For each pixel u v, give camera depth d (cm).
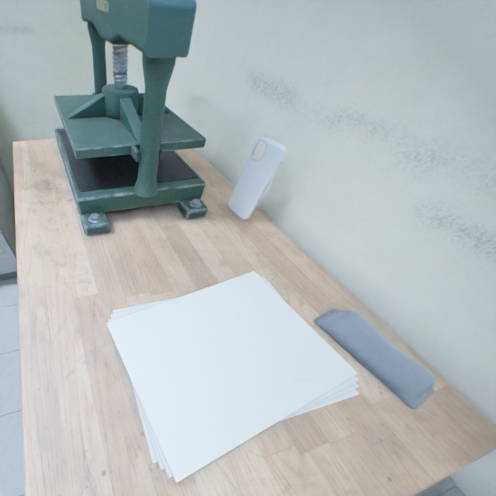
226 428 25.2
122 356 29.6
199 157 67.6
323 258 42.8
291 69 40.4
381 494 22.9
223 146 60.5
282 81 42.4
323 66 35.9
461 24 23.9
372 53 30.5
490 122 23.6
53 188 54.4
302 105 40.1
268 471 23.6
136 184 42.2
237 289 37.1
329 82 35.7
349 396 28.3
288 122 43.1
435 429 26.6
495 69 22.7
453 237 27.7
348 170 36.0
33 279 37.6
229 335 32.1
